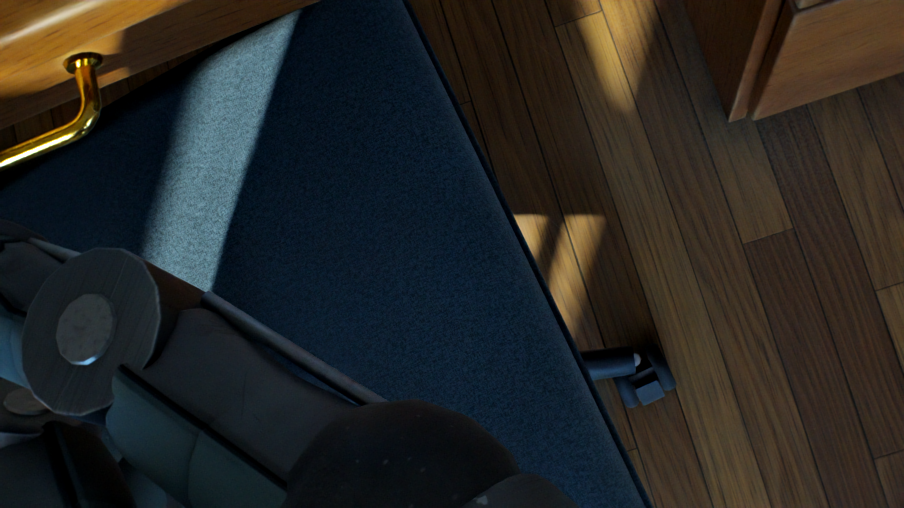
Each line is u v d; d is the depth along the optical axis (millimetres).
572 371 586
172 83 642
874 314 979
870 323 979
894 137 994
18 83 419
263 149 620
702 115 1036
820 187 1004
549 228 1054
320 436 94
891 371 970
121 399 101
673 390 1010
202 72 637
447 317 585
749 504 982
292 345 108
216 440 96
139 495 162
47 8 346
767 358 995
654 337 1020
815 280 994
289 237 610
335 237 604
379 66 612
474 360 579
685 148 1035
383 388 588
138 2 353
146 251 629
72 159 647
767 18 711
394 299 593
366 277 598
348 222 604
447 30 1101
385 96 608
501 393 574
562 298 1043
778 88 857
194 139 631
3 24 349
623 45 1061
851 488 964
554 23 1078
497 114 1079
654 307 1023
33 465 117
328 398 101
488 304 581
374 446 89
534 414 569
